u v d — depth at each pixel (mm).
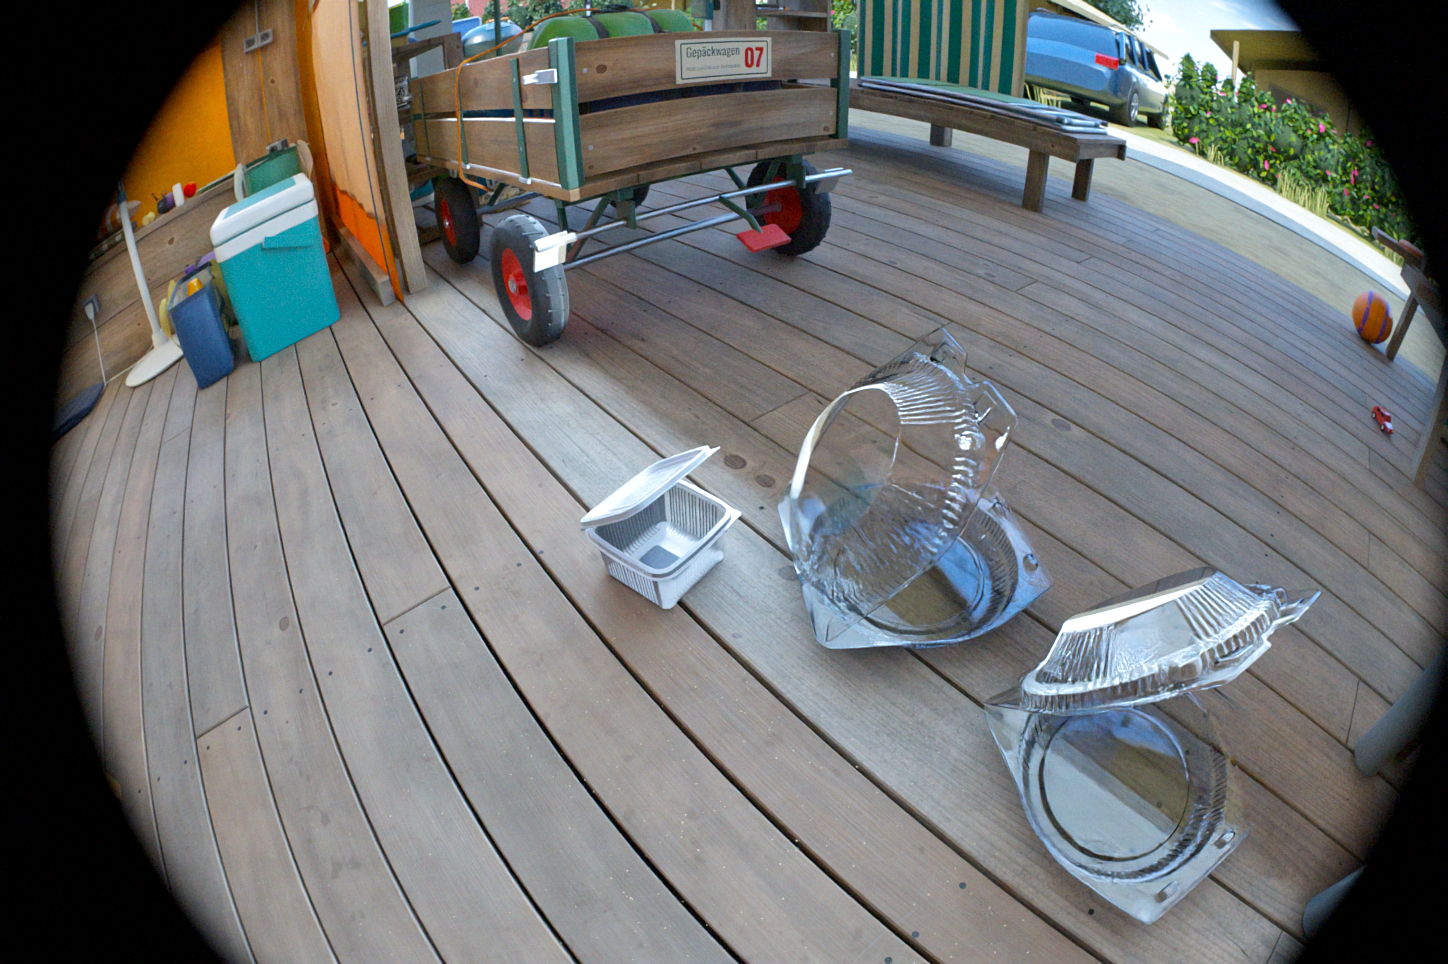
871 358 1125
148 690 535
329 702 581
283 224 1112
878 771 556
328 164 2019
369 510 825
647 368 1100
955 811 519
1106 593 709
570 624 687
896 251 1563
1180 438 962
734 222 1734
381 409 1031
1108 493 851
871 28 2655
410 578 730
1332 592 672
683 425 969
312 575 724
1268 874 398
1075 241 1776
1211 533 782
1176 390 1088
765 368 1096
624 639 674
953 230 1744
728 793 542
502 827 501
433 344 1214
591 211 1900
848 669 646
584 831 506
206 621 642
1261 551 749
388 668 625
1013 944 412
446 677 624
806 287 1365
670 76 875
